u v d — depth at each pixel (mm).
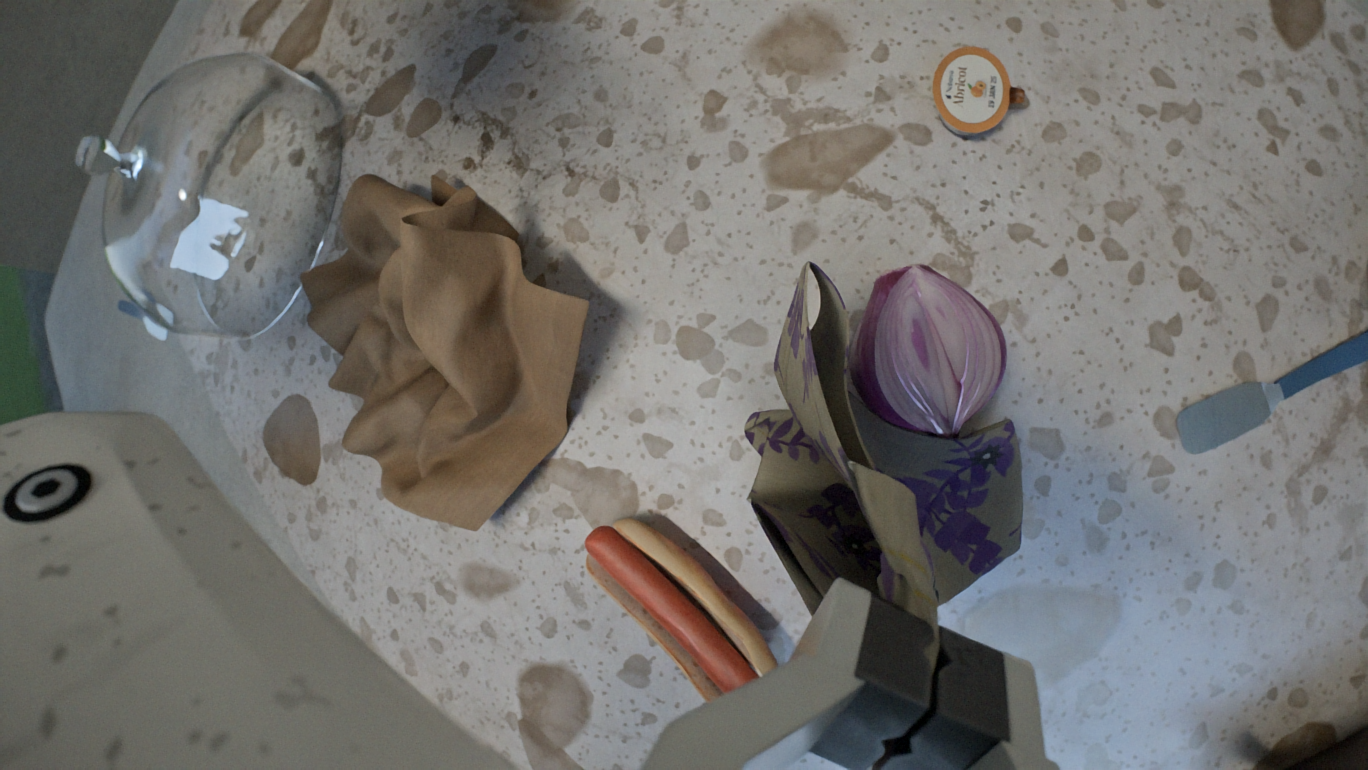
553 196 319
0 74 641
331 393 365
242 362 402
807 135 280
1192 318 222
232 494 403
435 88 354
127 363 482
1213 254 219
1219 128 218
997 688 54
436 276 247
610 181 309
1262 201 211
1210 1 217
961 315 208
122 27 819
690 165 297
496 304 281
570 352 269
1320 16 195
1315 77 198
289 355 382
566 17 326
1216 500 214
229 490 404
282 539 380
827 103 277
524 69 332
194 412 427
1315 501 196
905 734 56
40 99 751
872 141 270
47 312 605
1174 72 225
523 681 311
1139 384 229
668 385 294
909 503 76
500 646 316
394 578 341
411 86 361
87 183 967
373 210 301
